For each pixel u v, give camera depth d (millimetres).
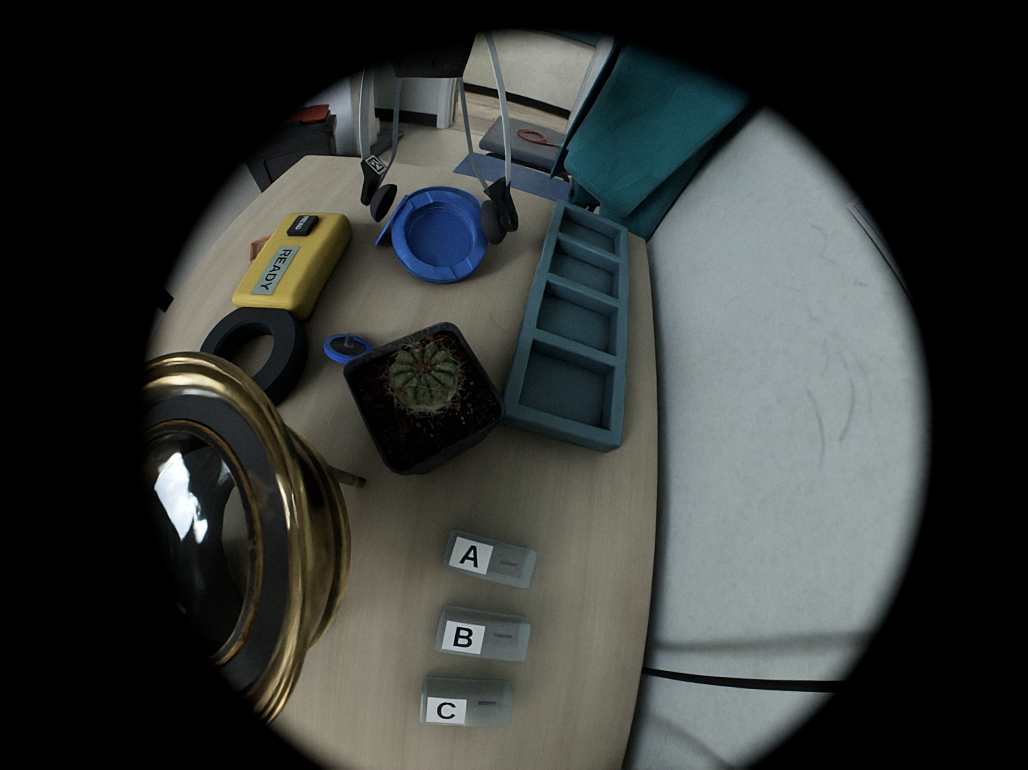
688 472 237
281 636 58
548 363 232
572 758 147
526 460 208
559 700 161
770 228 174
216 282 172
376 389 134
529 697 157
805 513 128
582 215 294
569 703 162
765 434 168
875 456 94
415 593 161
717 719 127
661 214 344
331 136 698
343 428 178
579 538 202
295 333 166
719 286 235
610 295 280
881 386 95
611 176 284
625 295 261
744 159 197
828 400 126
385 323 209
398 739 125
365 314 207
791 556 129
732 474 190
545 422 195
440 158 1393
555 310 252
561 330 247
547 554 192
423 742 129
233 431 75
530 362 228
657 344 331
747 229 200
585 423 225
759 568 148
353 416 183
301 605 59
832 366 125
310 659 128
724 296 227
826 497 118
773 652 116
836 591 96
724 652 148
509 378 198
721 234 236
